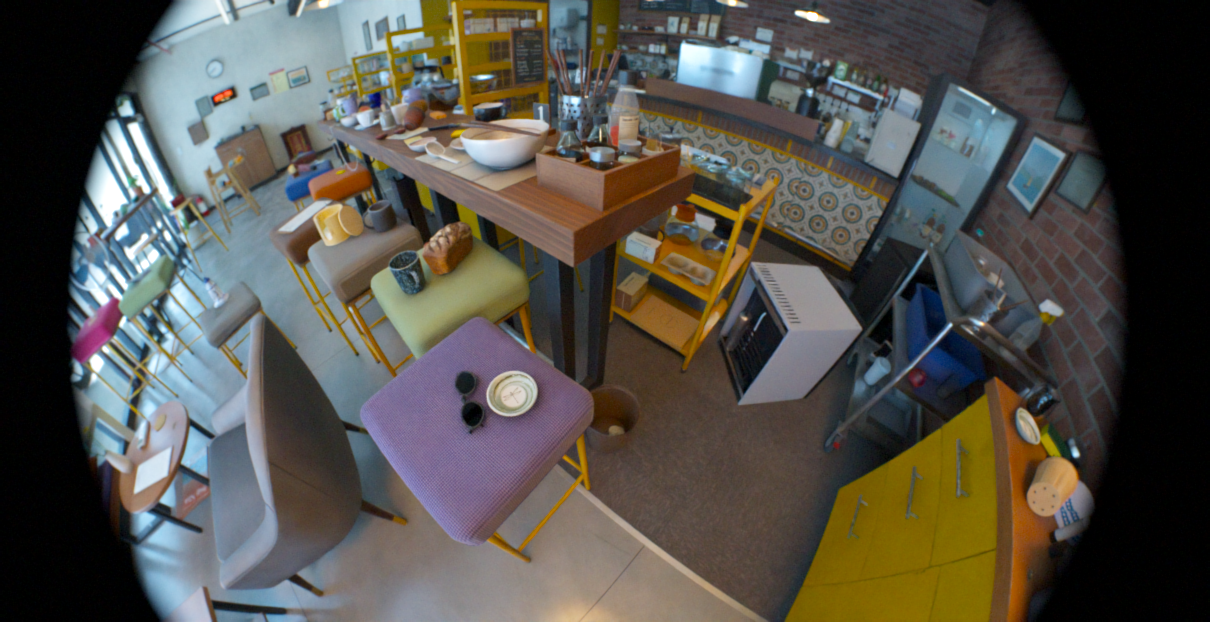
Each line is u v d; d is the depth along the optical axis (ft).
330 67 12.431
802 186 6.672
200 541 2.104
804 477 3.813
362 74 7.595
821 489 3.664
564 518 3.488
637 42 13.212
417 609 2.514
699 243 4.771
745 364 4.906
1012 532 0.722
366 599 2.451
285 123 12.175
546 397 1.951
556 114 17.306
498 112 2.750
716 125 7.238
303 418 1.955
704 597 2.827
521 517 3.457
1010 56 2.626
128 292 2.346
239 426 2.301
